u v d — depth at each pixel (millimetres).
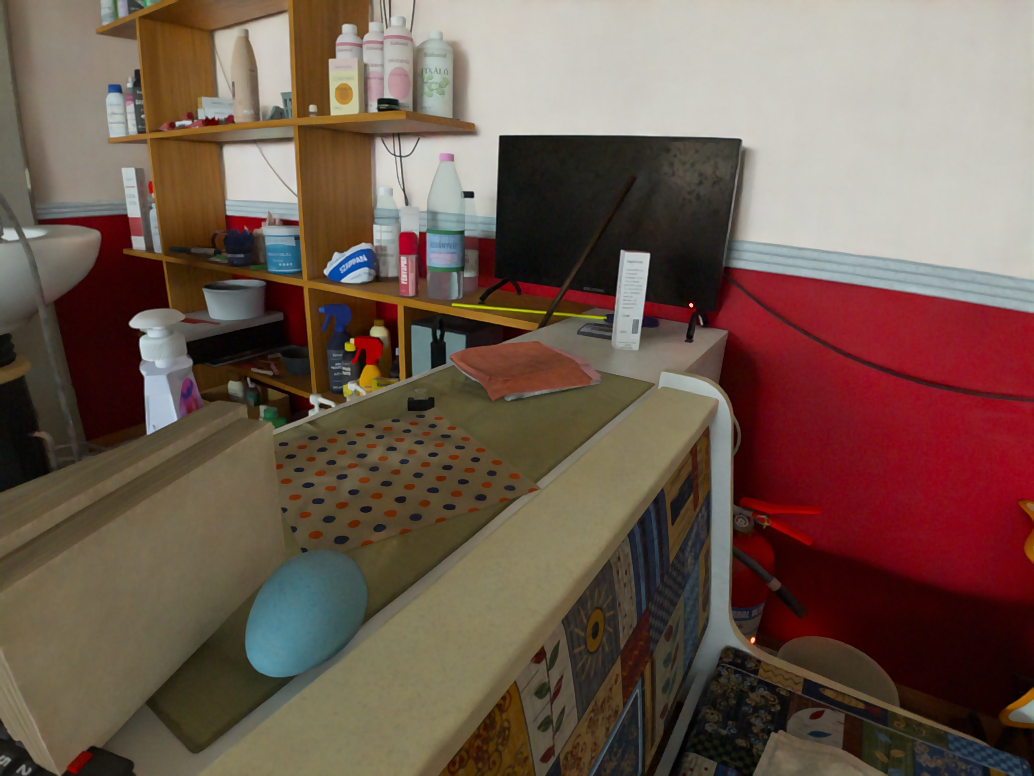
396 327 1690
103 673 230
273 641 267
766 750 600
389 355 1646
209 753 247
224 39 1753
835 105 941
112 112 1799
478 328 1267
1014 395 912
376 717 253
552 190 1166
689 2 1016
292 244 1514
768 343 1128
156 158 1722
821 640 999
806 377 1106
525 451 569
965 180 867
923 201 911
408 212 1396
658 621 537
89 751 222
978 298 896
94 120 1836
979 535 1002
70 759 214
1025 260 851
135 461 264
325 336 1541
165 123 1615
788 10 933
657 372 840
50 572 200
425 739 244
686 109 1081
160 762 240
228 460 299
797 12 926
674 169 1021
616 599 437
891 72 879
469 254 1323
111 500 242
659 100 1103
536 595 340
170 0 1443
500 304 1255
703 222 1021
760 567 995
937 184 892
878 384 1035
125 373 2154
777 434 1170
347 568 305
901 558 1096
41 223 1777
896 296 977
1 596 181
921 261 939
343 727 247
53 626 203
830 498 1145
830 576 1189
